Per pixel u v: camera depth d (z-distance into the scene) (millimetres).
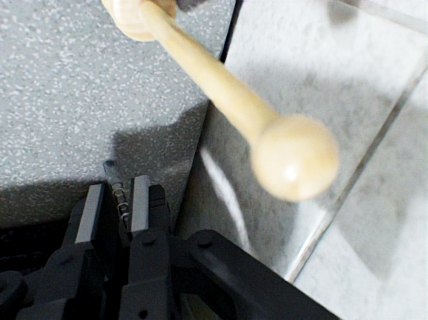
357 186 103
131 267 101
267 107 53
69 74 129
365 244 101
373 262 99
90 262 111
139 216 122
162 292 86
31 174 148
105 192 139
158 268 99
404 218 90
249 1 148
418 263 87
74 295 94
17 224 161
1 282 99
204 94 162
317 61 114
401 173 90
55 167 151
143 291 87
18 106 128
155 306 83
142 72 141
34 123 135
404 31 88
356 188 103
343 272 109
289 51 127
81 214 133
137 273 99
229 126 168
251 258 99
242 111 54
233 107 56
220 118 175
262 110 52
